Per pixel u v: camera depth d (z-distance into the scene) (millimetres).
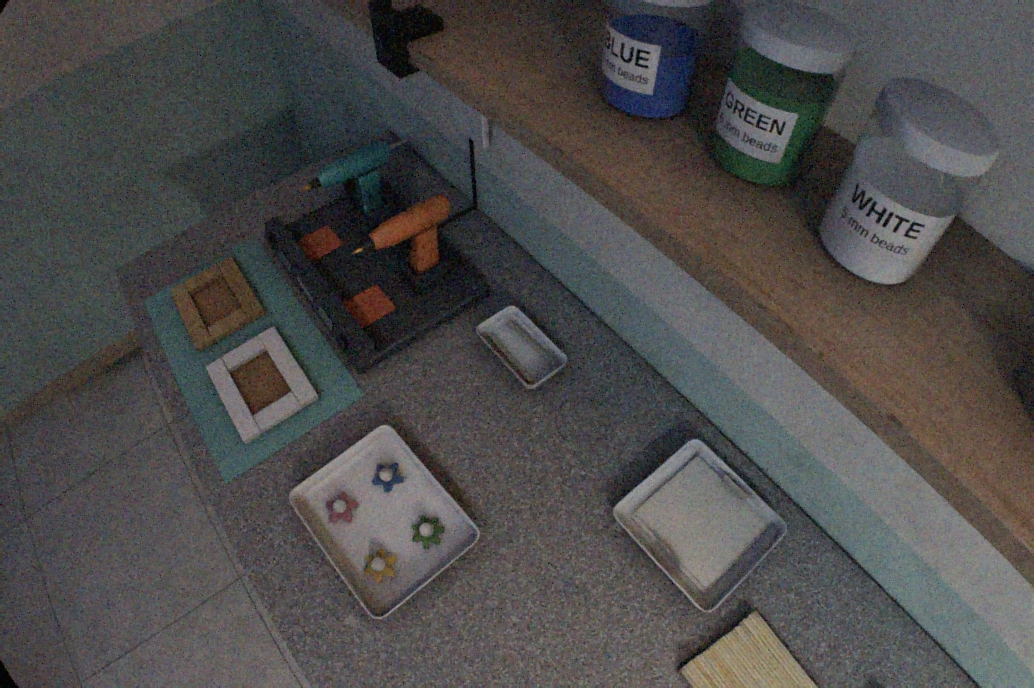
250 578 646
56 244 1461
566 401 798
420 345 847
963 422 269
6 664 1221
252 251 952
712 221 350
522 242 963
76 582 1415
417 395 799
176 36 1343
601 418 783
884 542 611
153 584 1439
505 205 941
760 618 621
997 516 239
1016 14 263
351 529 685
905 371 288
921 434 266
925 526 544
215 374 795
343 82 1240
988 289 325
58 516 1527
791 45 289
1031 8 252
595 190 380
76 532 1504
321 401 788
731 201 361
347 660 598
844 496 634
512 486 726
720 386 730
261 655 1355
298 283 879
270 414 761
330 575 654
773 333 315
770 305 312
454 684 588
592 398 801
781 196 366
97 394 1788
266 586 642
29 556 1441
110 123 1367
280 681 1321
